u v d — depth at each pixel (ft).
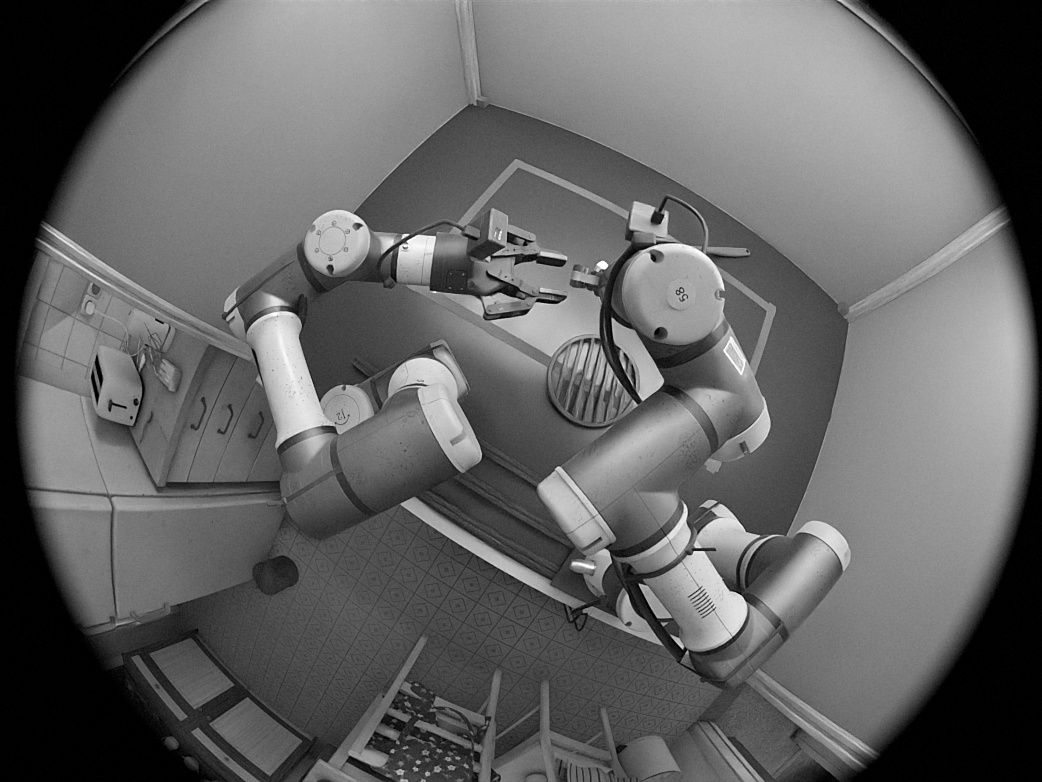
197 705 2.007
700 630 0.694
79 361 1.449
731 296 2.451
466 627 4.445
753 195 2.255
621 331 2.382
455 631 4.427
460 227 1.126
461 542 2.125
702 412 0.716
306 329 2.379
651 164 2.649
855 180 1.401
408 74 1.969
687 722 3.953
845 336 2.416
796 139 1.529
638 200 2.603
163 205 0.964
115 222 0.666
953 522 0.617
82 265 0.515
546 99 2.517
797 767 2.916
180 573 2.319
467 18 1.778
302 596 4.436
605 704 4.137
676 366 0.752
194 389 2.248
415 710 2.812
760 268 2.511
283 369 0.917
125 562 1.362
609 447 0.735
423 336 2.367
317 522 0.815
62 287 0.890
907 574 0.801
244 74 0.877
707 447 0.718
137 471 1.962
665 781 2.571
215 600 4.249
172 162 0.852
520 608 4.519
